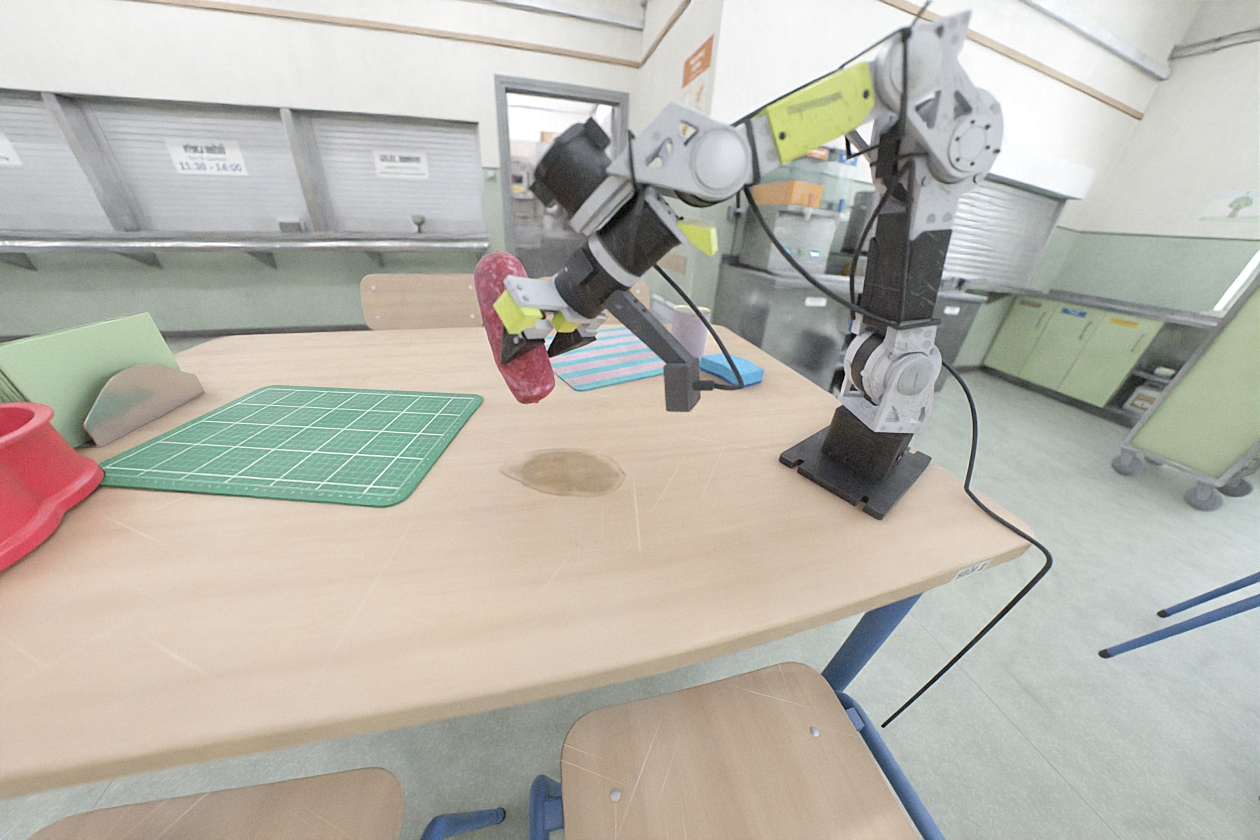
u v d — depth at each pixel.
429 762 0.670
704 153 0.237
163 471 0.320
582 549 0.292
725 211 2.036
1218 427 1.490
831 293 0.290
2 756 0.140
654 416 0.502
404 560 0.265
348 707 0.177
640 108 2.861
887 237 0.308
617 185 0.252
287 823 0.306
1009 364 3.116
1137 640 0.842
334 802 0.324
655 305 2.593
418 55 2.387
